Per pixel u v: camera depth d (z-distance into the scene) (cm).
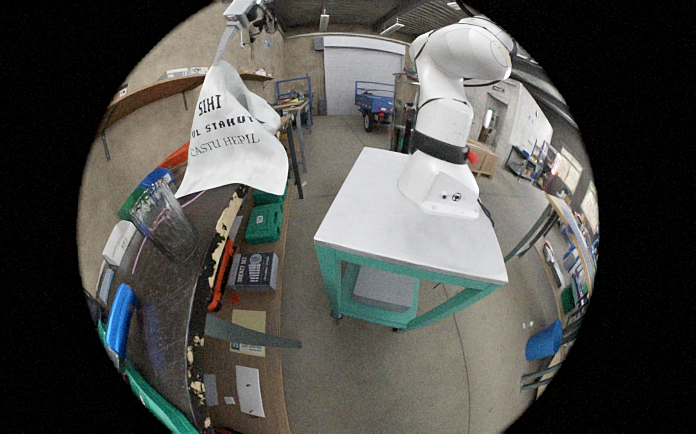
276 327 58.7
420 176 28.1
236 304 64.1
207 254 16.0
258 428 22.8
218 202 22.5
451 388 43.5
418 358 62.0
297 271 101.1
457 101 15.3
